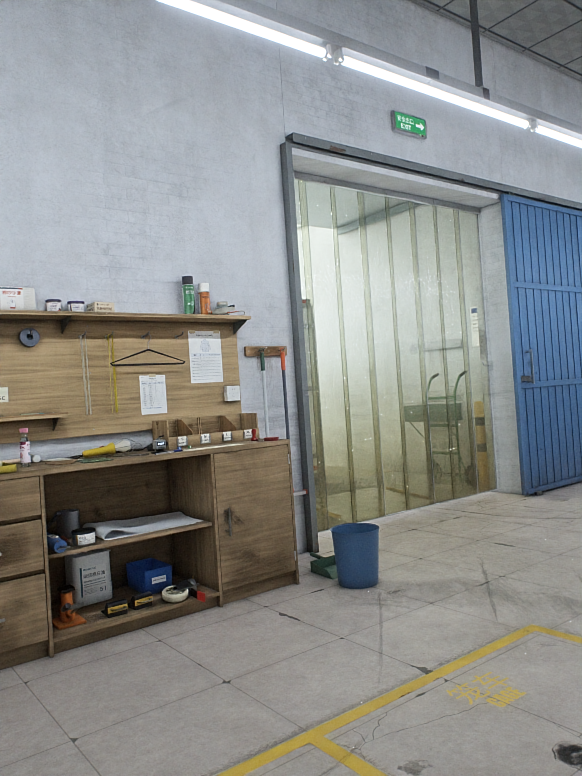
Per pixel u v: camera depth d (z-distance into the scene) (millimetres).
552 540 3967
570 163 6325
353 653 2470
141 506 3415
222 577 3131
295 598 3179
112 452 3099
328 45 2284
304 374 4068
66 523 2990
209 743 1893
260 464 3302
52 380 3142
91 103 3379
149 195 3554
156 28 3635
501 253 5655
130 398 3381
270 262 4033
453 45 5288
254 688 2230
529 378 5511
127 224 3466
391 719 1960
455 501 5487
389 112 4774
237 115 3941
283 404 4036
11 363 3031
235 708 2096
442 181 5105
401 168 4813
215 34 3875
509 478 5691
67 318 3099
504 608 2845
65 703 2213
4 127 3107
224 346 3749
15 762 1861
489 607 2870
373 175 4716
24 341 3015
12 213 3108
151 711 2114
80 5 3372
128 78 3515
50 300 3103
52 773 1792
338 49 2321
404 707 2028
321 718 1995
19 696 2291
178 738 1933
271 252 4042
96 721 2071
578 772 1637
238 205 3910
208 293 3639
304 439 4056
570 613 2733
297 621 2857
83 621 2793
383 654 2442
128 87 3512
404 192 5180
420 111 4990
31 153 3178
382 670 2304
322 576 3526
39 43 3231
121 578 3328
